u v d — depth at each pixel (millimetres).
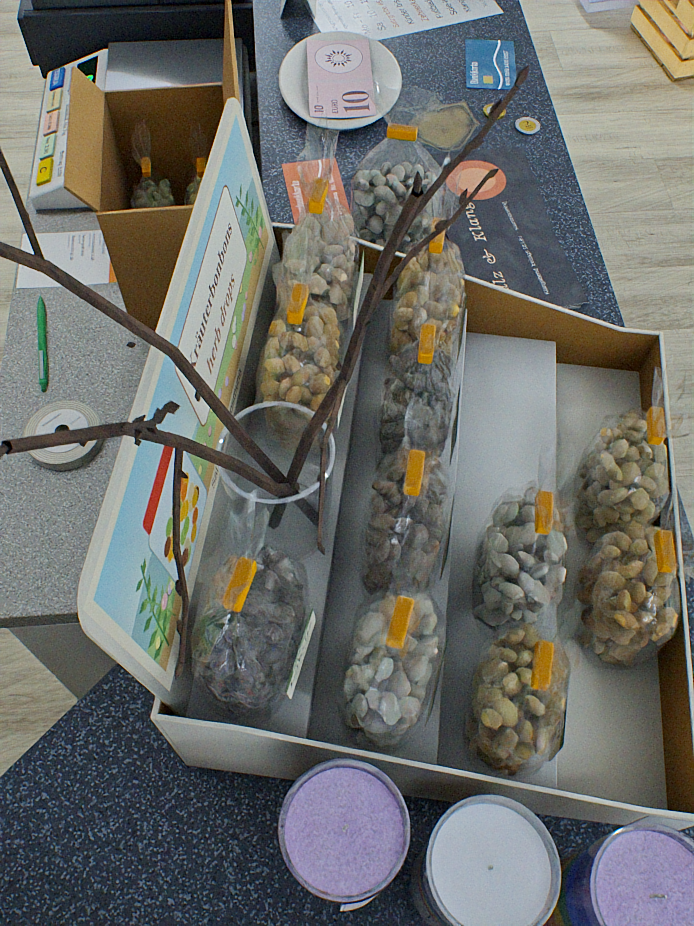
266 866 508
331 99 856
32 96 2448
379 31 934
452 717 524
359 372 597
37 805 524
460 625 554
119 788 529
